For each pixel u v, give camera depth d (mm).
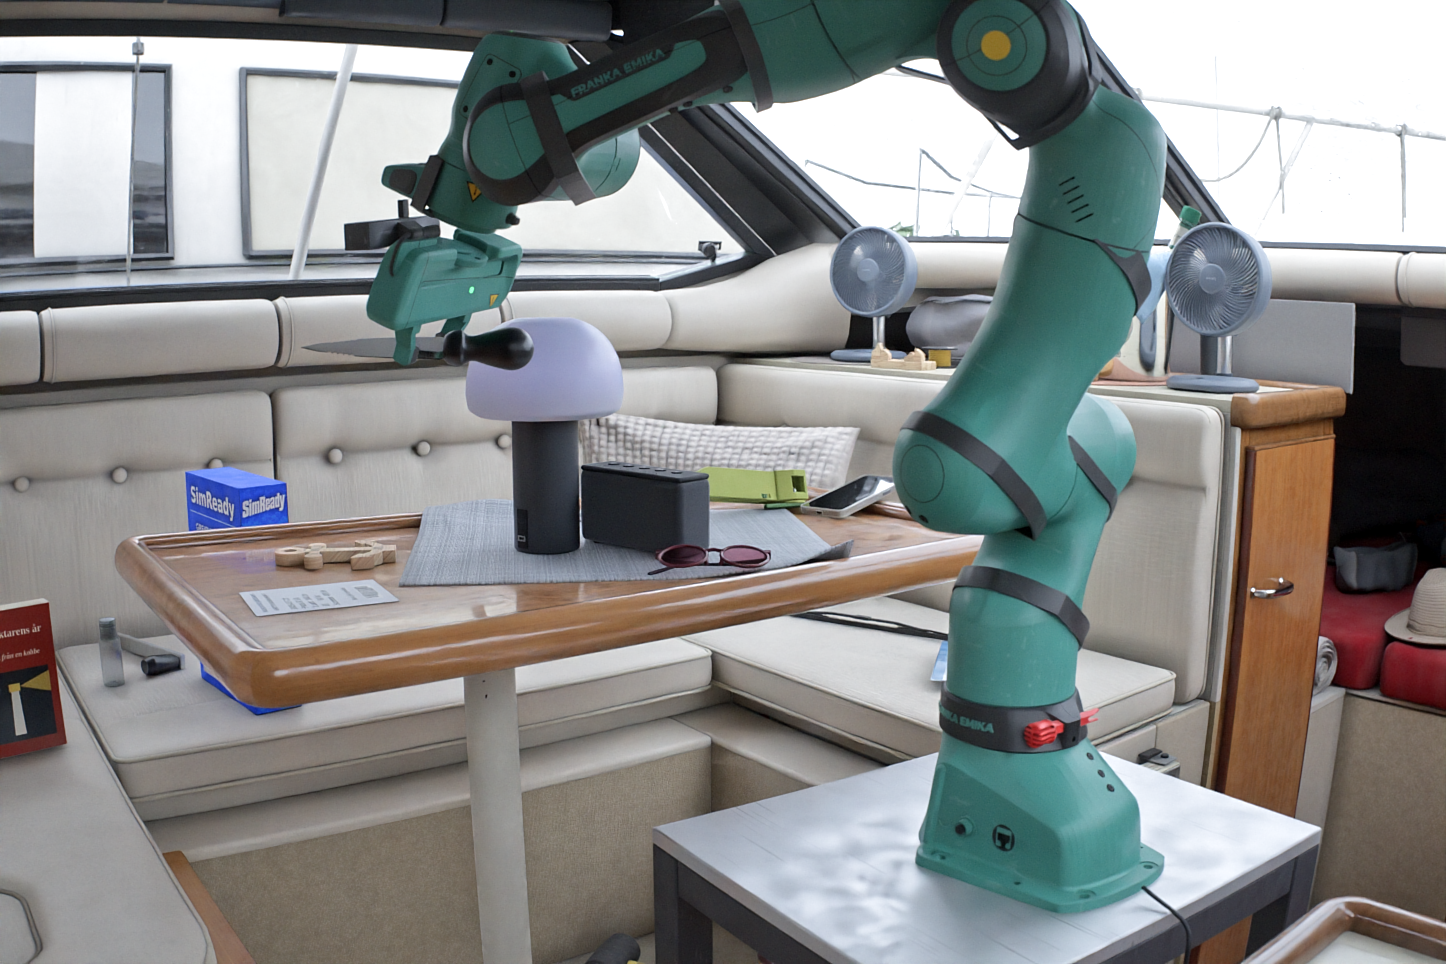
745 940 986
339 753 1631
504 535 1569
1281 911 1027
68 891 1066
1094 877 943
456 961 1720
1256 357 2199
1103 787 975
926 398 2266
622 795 1869
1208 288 1999
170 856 1439
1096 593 1991
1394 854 2141
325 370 2283
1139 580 1921
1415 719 2107
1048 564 1010
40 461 1879
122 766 1451
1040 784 967
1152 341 2131
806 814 1128
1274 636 1962
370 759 1662
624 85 950
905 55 948
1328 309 2066
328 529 1570
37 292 1929
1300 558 1989
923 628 2096
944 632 2074
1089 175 889
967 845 1008
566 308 2449
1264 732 1988
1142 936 889
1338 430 3526
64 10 1803
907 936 894
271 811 1607
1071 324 922
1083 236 901
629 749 1898
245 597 1232
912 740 1681
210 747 1520
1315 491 1998
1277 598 1951
